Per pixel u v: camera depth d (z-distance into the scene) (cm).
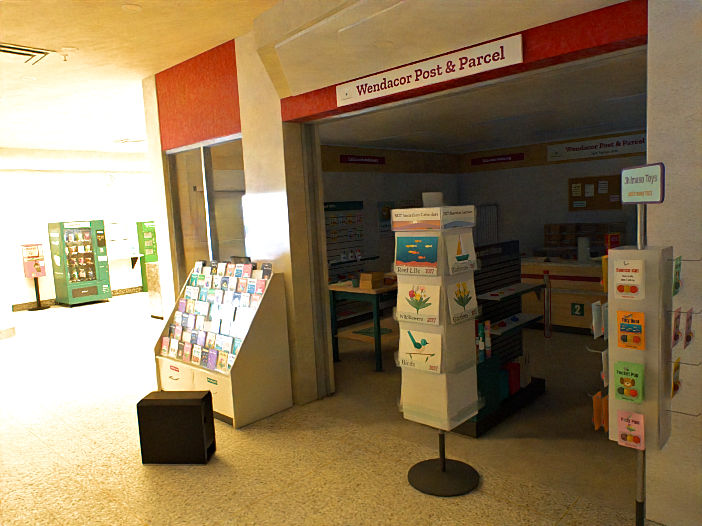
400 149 947.5
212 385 462.5
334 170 826.7
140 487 352.8
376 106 411.7
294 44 302.5
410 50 322.6
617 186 878.5
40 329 910.0
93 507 331.2
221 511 318.8
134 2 398.0
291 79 382.0
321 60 337.8
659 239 268.8
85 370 640.8
